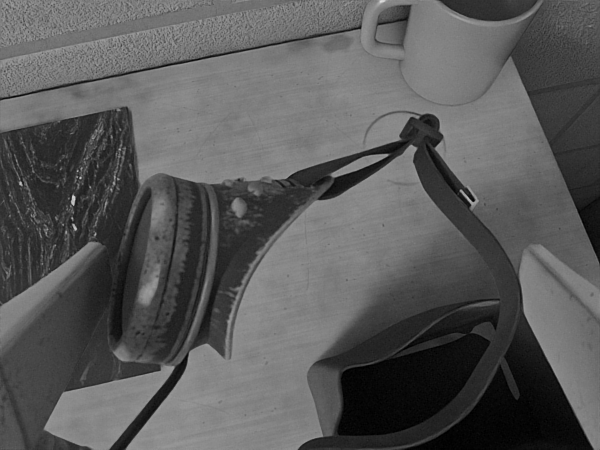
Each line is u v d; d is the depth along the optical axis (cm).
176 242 9.7
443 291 35.3
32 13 34.4
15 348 8.5
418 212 37.2
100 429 32.7
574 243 36.3
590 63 57.7
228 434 32.5
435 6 31.8
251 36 41.4
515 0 35.9
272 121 39.8
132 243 12.9
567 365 10.0
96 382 33.3
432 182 13.9
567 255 36.0
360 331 34.5
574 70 58.4
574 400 9.7
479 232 13.2
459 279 35.5
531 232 36.6
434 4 31.8
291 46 42.0
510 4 36.6
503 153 38.6
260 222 10.6
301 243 36.5
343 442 11.7
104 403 33.2
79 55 39.0
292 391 33.3
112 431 32.6
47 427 32.7
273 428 32.6
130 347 10.0
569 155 85.6
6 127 39.9
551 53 53.8
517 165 38.3
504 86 40.5
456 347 34.0
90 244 12.3
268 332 34.6
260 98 40.4
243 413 32.9
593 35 52.3
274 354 34.1
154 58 41.3
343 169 38.4
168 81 41.1
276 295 35.4
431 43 34.6
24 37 36.2
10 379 8.4
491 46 32.9
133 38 38.7
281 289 35.5
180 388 33.4
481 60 34.3
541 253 11.6
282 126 39.6
